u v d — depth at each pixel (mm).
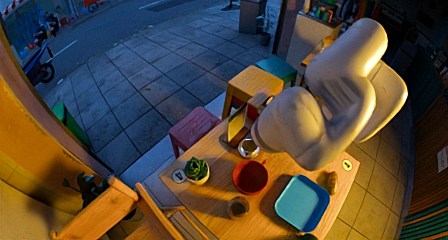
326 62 210
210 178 595
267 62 1495
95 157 1034
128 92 1833
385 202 1172
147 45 2513
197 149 659
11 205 212
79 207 760
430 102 1355
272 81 1153
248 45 2535
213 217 515
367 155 1485
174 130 1025
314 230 491
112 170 1250
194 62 2196
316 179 605
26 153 360
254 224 507
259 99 706
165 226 432
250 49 2460
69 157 598
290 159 653
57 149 521
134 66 2149
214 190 570
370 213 1127
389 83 245
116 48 2525
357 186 1291
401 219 1012
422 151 1220
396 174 1343
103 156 1332
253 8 2395
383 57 3106
